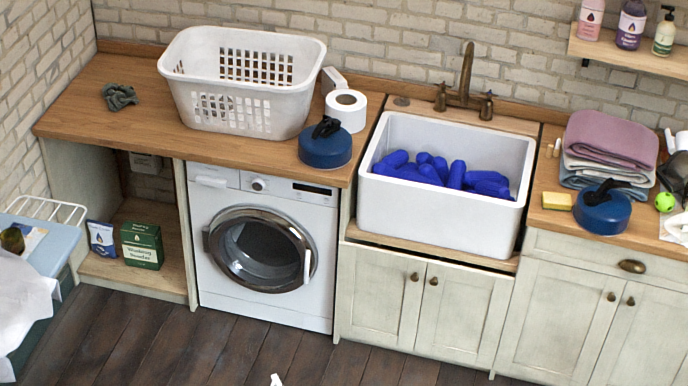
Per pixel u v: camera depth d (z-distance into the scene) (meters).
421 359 3.804
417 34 3.281
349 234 3.415
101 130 3.444
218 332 3.968
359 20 3.324
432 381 3.726
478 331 3.513
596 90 3.171
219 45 3.430
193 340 3.947
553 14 3.010
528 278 3.210
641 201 3.026
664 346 3.211
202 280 3.917
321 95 3.515
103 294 4.160
